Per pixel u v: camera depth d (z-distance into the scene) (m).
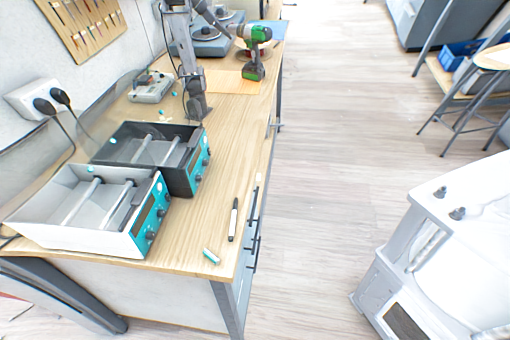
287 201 1.900
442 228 0.762
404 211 1.792
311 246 1.653
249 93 1.187
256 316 1.400
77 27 0.993
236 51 1.512
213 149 0.941
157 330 1.382
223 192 0.801
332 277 1.516
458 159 2.092
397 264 1.043
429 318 0.948
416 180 1.970
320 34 4.011
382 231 1.698
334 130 2.426
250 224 0.851
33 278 0.898
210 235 0.702
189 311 1.057
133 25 1.304
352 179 2.010
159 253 0.675
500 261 0.682
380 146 2.244
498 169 0.876
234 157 0.906
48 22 0.914
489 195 0.810
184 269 0.642
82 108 1.040
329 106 2.695
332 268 1.552
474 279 0.798
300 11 4.799
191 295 0.917
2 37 0.812
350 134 2.374
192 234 0.707
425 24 3.168
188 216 0.748
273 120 2.296
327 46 3.699
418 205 0.806
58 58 0.937
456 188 0.831
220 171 0.864
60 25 0.936
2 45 0.810
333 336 1.320
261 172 1.875
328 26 4.216
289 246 1.660
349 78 3.058
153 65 1.443
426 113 2.520
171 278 0.835
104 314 1.205
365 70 3.166
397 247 0.982
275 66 1.357
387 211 1.799
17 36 0.839
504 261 0.682
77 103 1.016
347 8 4.733
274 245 1.670
